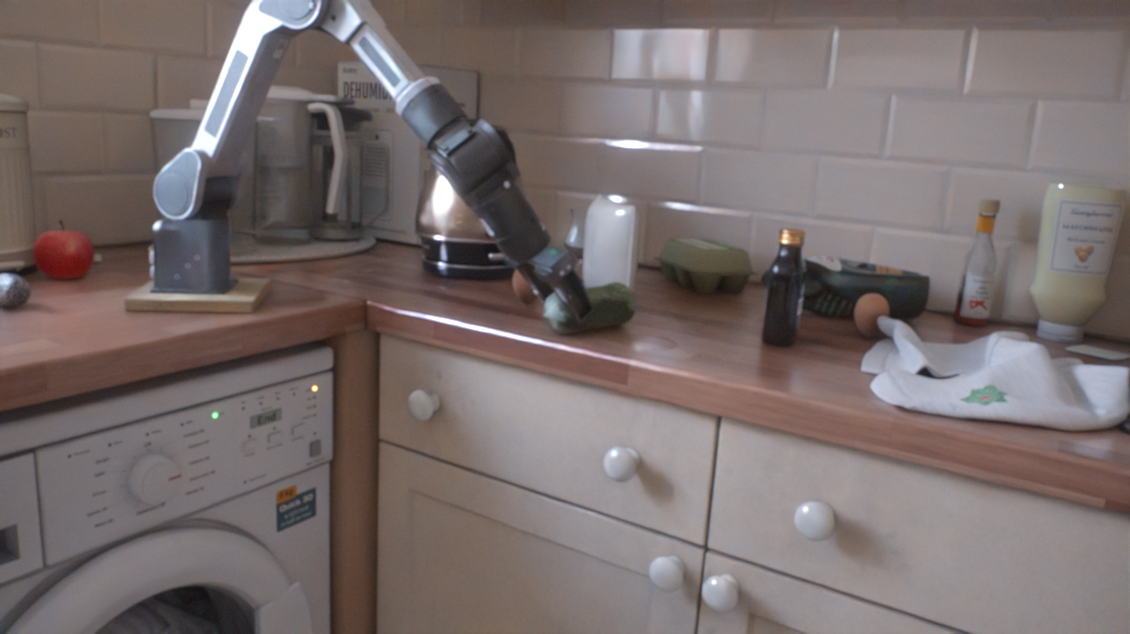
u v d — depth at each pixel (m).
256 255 1.423
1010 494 0.779
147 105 1.471
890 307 1.214
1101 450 0.749
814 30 1.364
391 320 1.141
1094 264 1.139
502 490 1.108
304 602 1.137
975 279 1.224
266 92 1.042
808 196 1.409
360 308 1.156
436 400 1.140
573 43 1.603
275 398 1.093
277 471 1.116
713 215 1.504
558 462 1.052
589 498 1.035
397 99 0.947
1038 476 0.745
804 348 1.049
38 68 1.314
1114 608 0.746
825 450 0.867
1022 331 1.225
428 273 1.389
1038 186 1.227
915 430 0.797
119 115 1.434
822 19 1.355
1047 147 1.213
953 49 1.260
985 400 0.821
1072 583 0.761
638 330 1.089
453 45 1.753
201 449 1.012
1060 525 0.760
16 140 1.146
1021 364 0.855
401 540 1.225
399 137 1.642
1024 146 1.229
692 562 0.971
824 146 1.383
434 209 1.333
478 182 0.945
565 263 0.952
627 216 1.174
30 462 0.845
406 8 1.806
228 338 0.987
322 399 1.161
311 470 1.175
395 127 1.644
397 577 1.242
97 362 0.860
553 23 1.621
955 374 0.924
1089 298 1.148
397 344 1.170
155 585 0.944
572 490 1.047
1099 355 1.091
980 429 0.787
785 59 1.395
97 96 1.397
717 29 1.450
